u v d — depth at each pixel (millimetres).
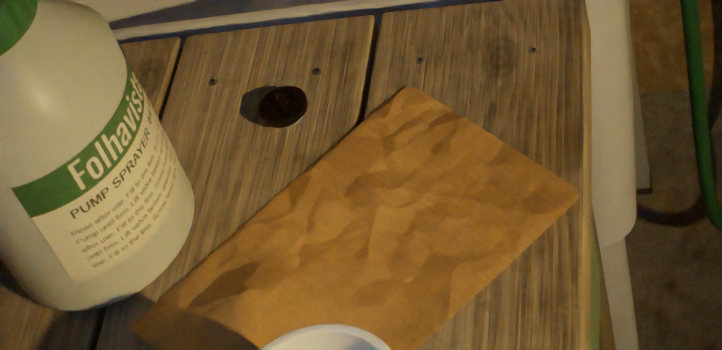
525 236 704
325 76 837
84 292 732
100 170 681
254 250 744
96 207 691
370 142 784
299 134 807
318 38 864
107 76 673
